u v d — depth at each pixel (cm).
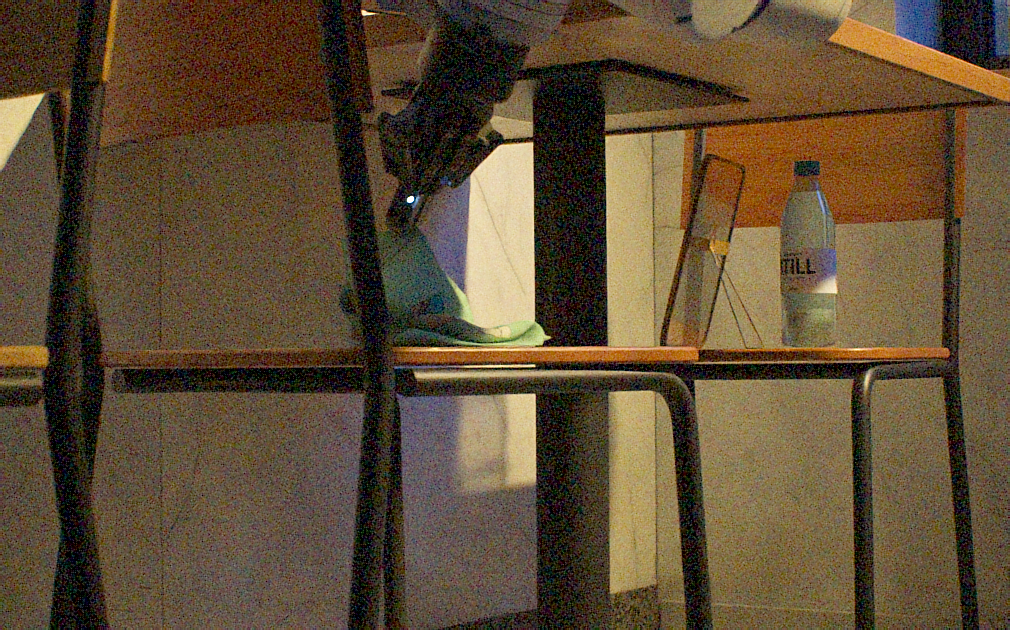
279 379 148.6
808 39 143.6
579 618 192.9
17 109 184.5
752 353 206.5
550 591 193.9
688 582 158.3
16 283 183.9
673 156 287.1
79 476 113.7
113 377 162.3
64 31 119.3
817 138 250.2
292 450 217.7
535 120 197.2
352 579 132.1
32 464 184.9
